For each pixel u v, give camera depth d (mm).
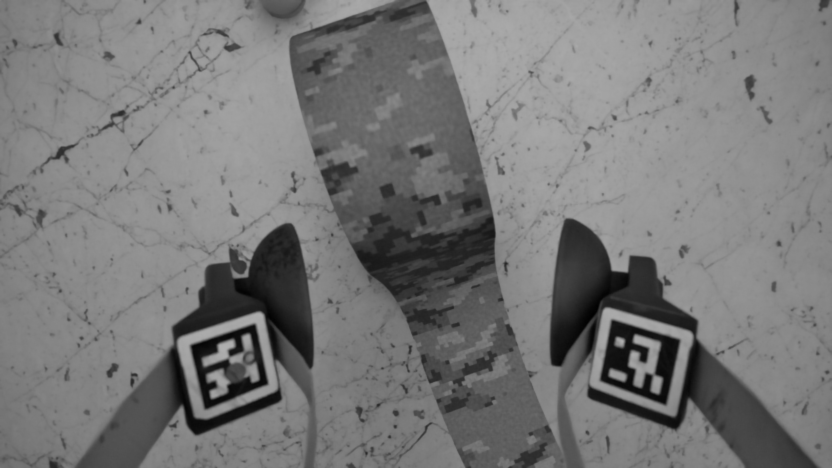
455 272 253
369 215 186
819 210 277
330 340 289
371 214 186
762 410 88
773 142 272
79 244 284
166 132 275
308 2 266
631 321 116
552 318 134
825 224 278
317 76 182
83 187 280
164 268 285
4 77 273
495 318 286
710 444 295
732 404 97
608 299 119
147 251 284
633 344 116
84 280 287
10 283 287
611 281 143
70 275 286
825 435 293
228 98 273
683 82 269
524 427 294
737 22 265
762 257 281
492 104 272
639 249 281
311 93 180
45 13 268
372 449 298
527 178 276
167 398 107
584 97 271
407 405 294
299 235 282
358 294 286
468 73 270
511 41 267
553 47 268
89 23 269
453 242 205
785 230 278
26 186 280
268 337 121
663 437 295
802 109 270
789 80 268
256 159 277
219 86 272
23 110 275
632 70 269
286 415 296
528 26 266
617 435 295
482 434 295
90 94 273
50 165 279
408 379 292
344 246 282
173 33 269
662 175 275
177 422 297
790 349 287
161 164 278
